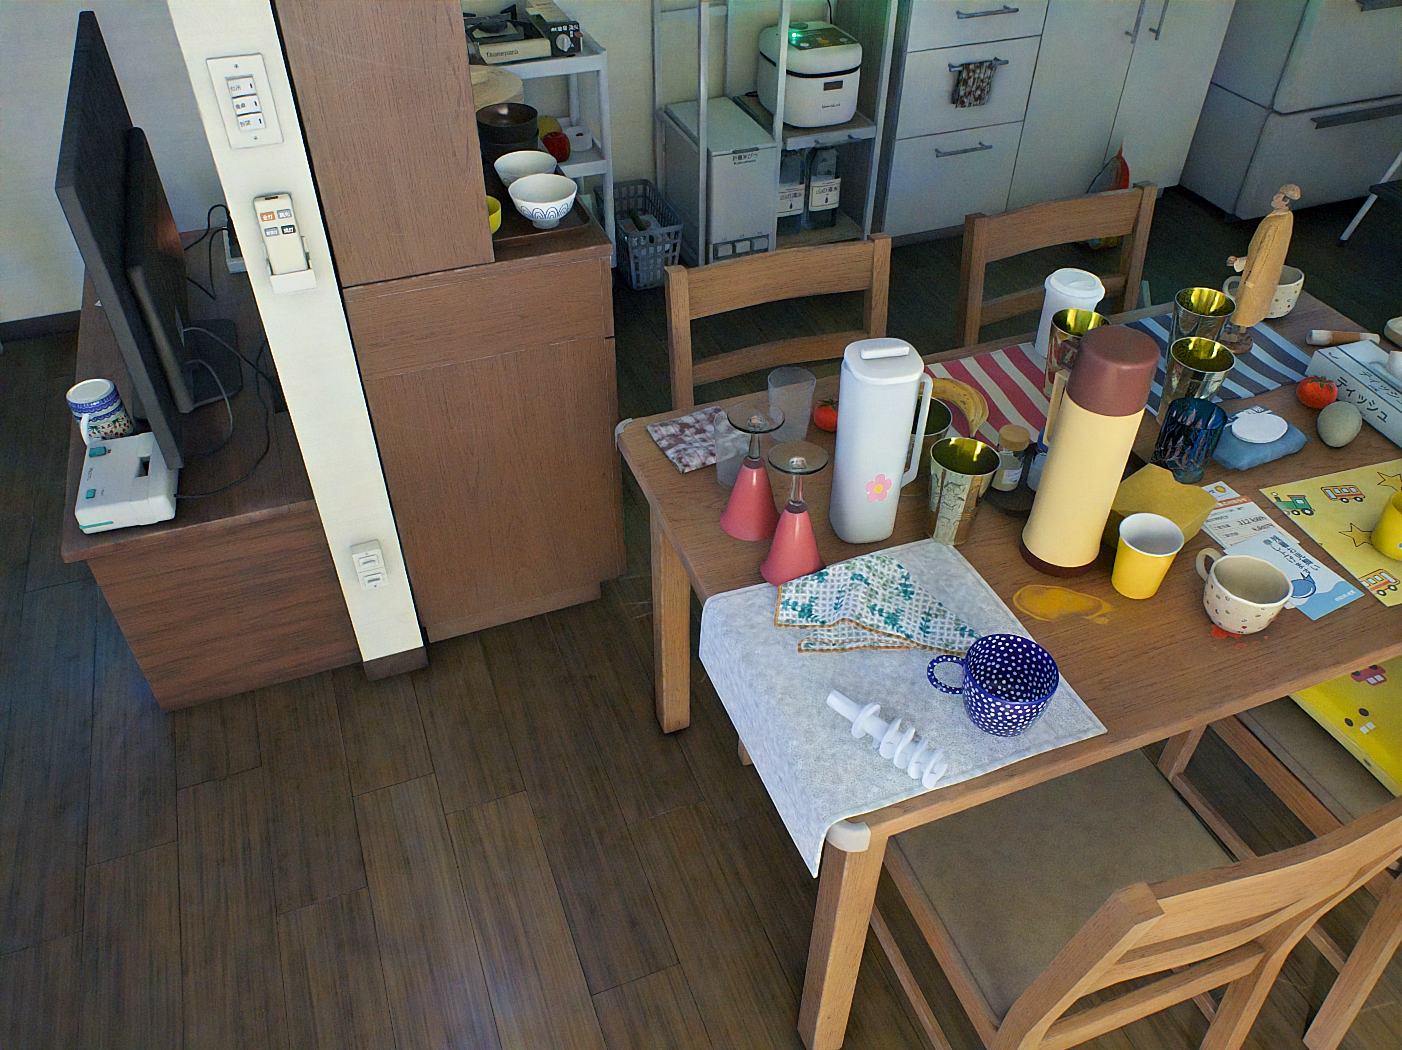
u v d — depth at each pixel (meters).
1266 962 1.370
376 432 1.908
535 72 2.881
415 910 1.832
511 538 2.176
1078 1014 1.305
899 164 3.380
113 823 1.957
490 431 1.994
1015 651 1.262
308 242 1.603
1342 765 1.535
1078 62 3.385
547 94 3.303
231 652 2.111
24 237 3.024
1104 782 1.509
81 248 1.626
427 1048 1.660
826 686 1.295
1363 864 1.091
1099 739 1.243
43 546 2.511
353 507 1.929
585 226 1.849
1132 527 1.409
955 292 3.424
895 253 3.620
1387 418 1.670
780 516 1.399
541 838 1.939
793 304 3.362
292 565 2.034
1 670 2.227
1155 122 3.646
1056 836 1.448
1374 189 3.491
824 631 1.354
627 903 1.843
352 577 2.027
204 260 2.620
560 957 1.771
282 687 2.197
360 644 2.139
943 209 3.552
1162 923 1.005
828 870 1.347
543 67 2.881
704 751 2.083
